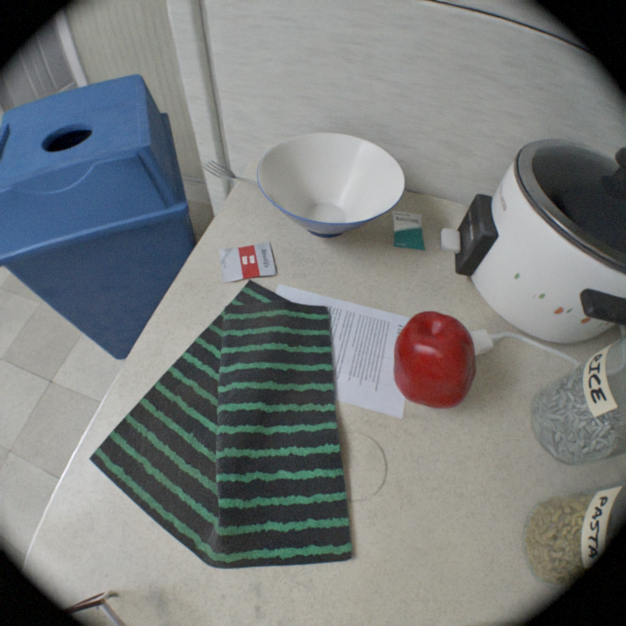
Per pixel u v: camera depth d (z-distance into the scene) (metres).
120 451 0.314
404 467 0.319
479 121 0.434
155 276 0.988
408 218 0.494
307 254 0.460
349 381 0.364
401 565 0.273
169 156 0.902
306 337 0.384
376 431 0.337
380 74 0.424
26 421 1.178
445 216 0.509
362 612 0.253
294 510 0.293
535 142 0.354
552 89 0.367
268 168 0.441
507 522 0.291
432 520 0.293
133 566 0.265
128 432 0.324
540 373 0.373
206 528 0.282
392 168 0.442
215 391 0.351
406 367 0.302
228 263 0.442
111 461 0.308
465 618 0.247
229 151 0.601
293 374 0.360
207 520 0.286
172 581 0.261
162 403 0.342
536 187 0.306
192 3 0.404
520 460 0.322
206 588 0.260
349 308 0.414
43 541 0.268
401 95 0.439
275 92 0.486
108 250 0.843
